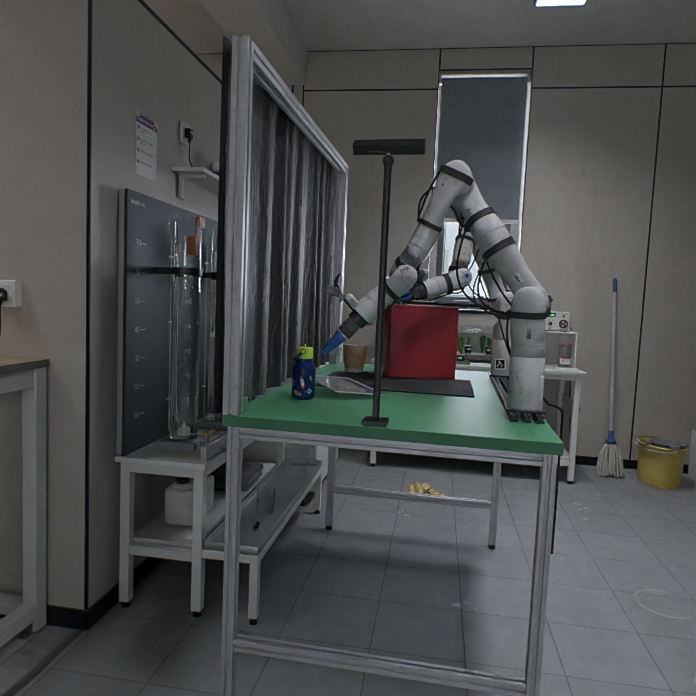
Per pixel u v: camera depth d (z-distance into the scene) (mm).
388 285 1652
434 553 2542
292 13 3636
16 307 1819
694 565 2538
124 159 1931
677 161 3855
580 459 4089
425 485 3334
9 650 1739
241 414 1445
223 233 1413
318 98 4197
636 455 4039
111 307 1905
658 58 3826
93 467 1855
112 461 1964
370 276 4236
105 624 1896
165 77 2175
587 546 2691
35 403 1767
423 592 2197
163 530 2069
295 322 2120
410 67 4079
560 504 3249
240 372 1429
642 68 3845
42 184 1773
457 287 2082
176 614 1973
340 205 2628
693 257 3884
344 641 1861
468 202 1662
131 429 1989
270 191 1729
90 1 1703
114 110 1857
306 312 2289
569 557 2563
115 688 1595
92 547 1875
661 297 3935
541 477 1317
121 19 1867
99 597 1932
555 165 3977
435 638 1900
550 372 3566
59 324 1800
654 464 3628
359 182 4196
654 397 3991
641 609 2143
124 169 1934
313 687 1635
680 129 3837
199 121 2493
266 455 3055
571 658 1824
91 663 1696
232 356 1426
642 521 3043
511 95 4064
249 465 2711
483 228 1584
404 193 4152
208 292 2583
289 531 2710
